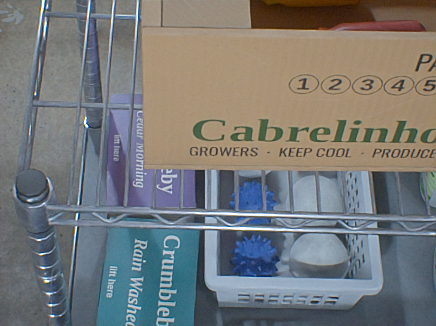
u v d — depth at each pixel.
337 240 1.150
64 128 1.972
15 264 1.787
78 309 1.156
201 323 1.154
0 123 1.971
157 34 0.631
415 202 1.271
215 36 0.633
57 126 1.974
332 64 0.660
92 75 1.220
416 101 0.698
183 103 0.693
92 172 1.270
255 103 0.695
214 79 0.671
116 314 1.072
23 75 2.046
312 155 0.753
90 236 1.215
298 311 1.171
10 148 1.936
